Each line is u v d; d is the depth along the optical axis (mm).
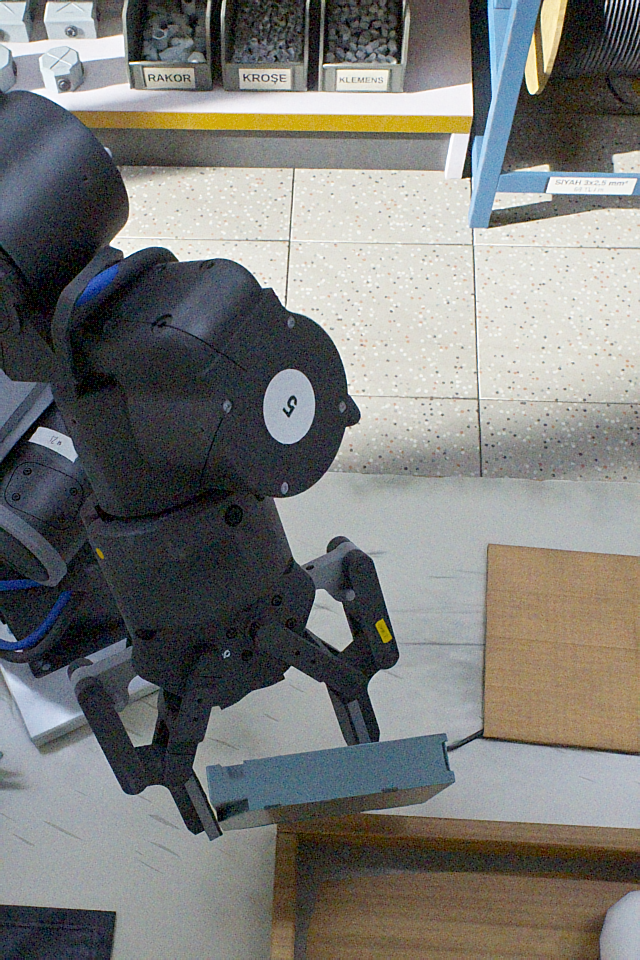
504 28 1660
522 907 553
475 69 1893
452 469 1655
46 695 606
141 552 376
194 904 569
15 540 485
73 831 588
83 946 560
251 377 312
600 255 1823
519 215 1868
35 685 609
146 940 562
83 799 596
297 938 551
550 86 1999
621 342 1745
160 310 306
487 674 612
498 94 1601
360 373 1740
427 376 1732
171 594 384
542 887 557
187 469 335
